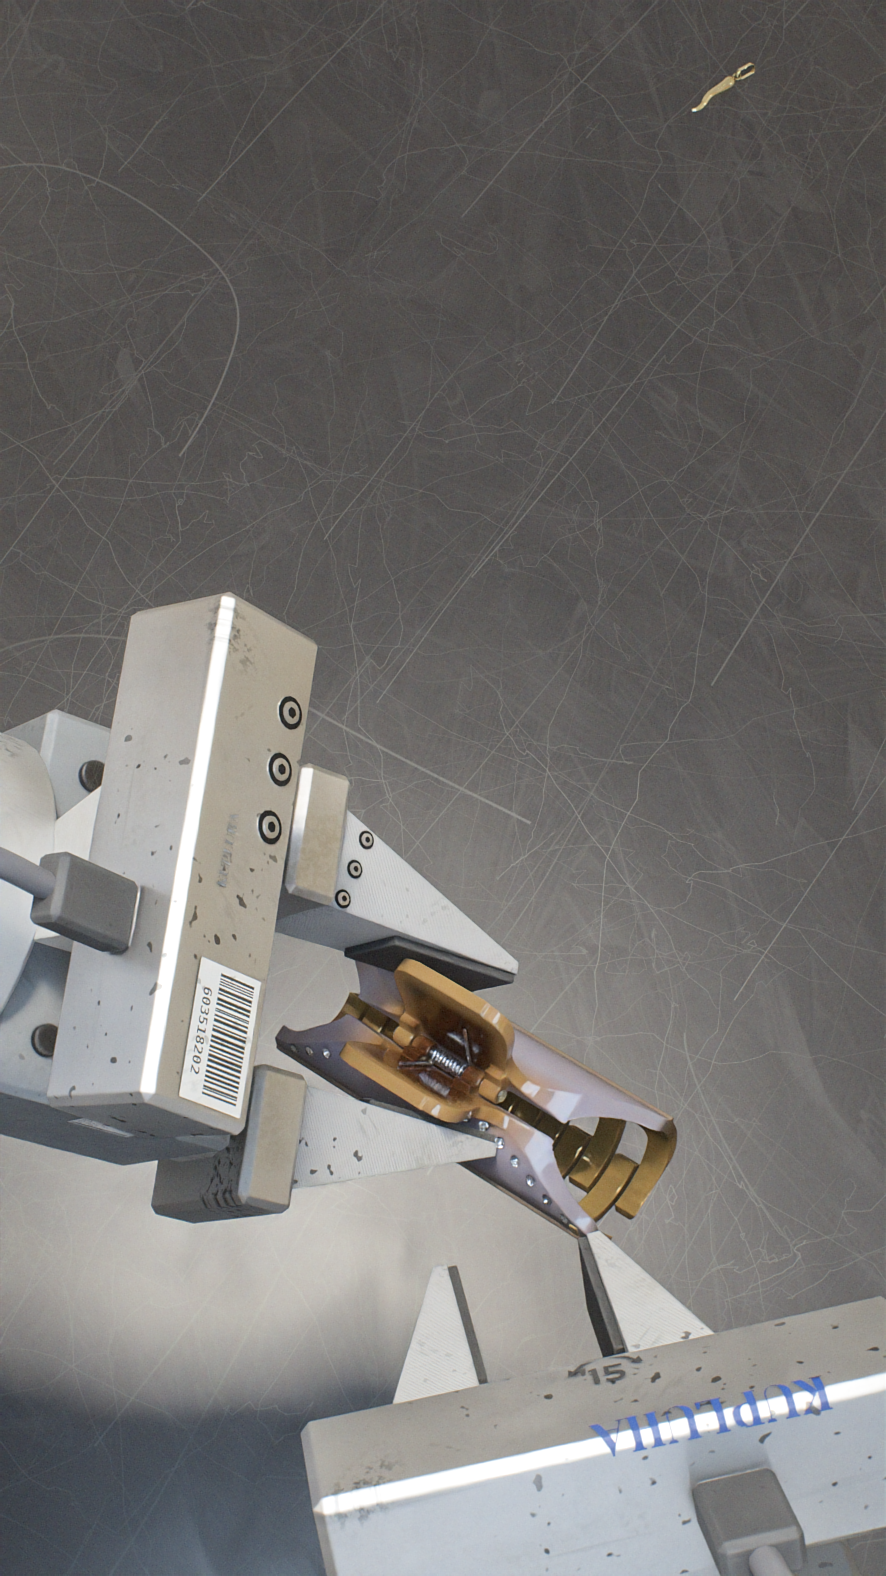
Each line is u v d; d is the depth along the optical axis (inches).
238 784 17.65
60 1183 33.47
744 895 35.03
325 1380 32.63
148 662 18.08
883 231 38.81
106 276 38.30
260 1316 32.91
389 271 38.41
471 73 39.69
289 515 36.95
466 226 38.71
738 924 34.88
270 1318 32.90
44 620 36.30
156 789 17.58
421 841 35.23
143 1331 32.81
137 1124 17.42
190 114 39.34
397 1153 20.93
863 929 34.89
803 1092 34.07
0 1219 33.29
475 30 39.98
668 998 34.50
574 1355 32.80
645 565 36.76
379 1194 33.49
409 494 37.10
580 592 36.60
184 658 17.86
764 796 35.55
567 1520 14.51
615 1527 14.56
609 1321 19.15
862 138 39.39
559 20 40.07
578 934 34.80
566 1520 14.51
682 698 36.05
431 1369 18.81
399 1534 14.40
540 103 39.51
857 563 36.83
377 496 37.08
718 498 37.16
